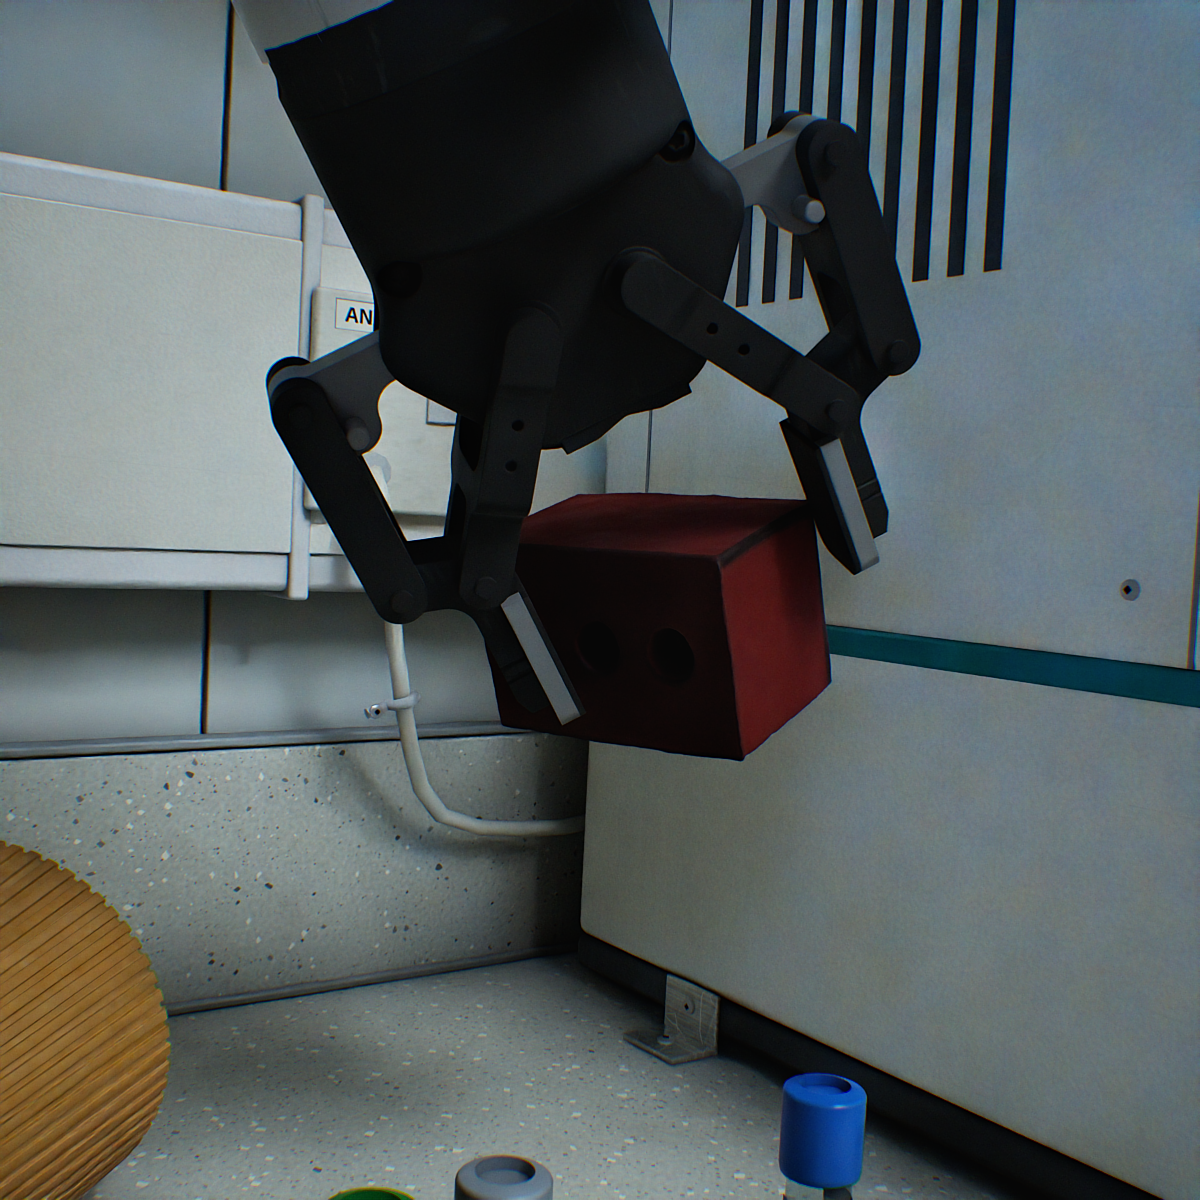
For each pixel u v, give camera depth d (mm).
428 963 580
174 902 515
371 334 298
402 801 568
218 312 483
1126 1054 368
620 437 558
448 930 585
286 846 540
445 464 532
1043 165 392
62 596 494
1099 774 376
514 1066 485
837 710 458
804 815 470
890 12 440
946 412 421
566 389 300
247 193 522
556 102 249
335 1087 459
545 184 254
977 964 409
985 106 409
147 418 471
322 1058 482
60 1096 314
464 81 244
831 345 325
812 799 467
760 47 490
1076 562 383
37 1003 317
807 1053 467
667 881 530
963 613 415
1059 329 388
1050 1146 388
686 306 291
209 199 479
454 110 246
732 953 499
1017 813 398
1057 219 388
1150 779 363
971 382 413
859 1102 259
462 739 582
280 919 540
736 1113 454
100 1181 384
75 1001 327
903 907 433
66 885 348
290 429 286
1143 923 364
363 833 559
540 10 243
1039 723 392
